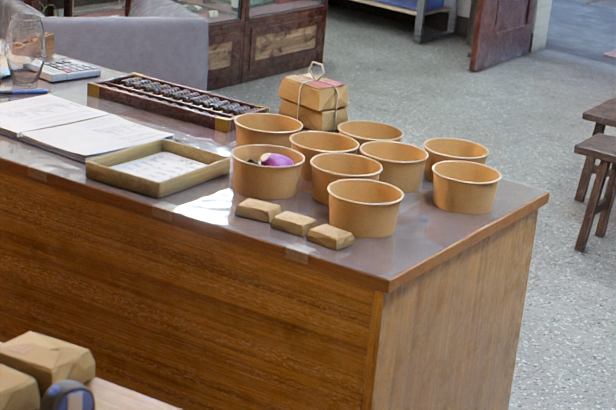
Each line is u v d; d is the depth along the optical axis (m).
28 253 2.696
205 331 2.567
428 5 8.868
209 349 2.574
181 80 5.263
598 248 5.555
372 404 2.458
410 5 8.844
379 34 8.914
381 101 7.269
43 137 2.770
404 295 2.460
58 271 2.676
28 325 2.749
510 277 2.945
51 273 2.685
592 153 5.336
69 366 2.000
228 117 3.087
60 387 1.887
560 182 6.359
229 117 3.086
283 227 2.504
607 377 4.375
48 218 2.649
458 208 2.757
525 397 4.144
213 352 2.572
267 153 2.690
